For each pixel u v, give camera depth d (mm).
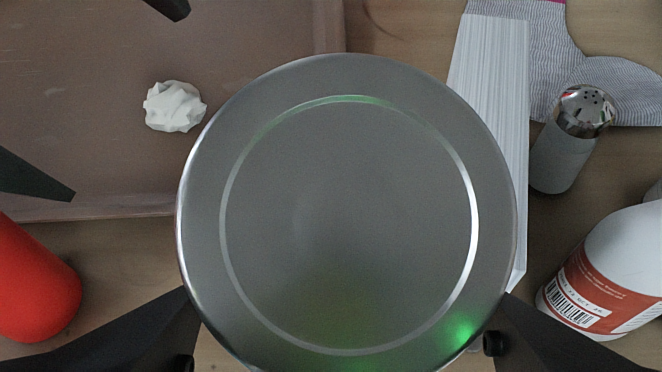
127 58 447
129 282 347
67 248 361
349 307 108
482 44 270
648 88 404
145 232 365
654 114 384
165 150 396
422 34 454
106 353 92
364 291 108
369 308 108
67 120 414
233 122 106
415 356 108
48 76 439
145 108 399
